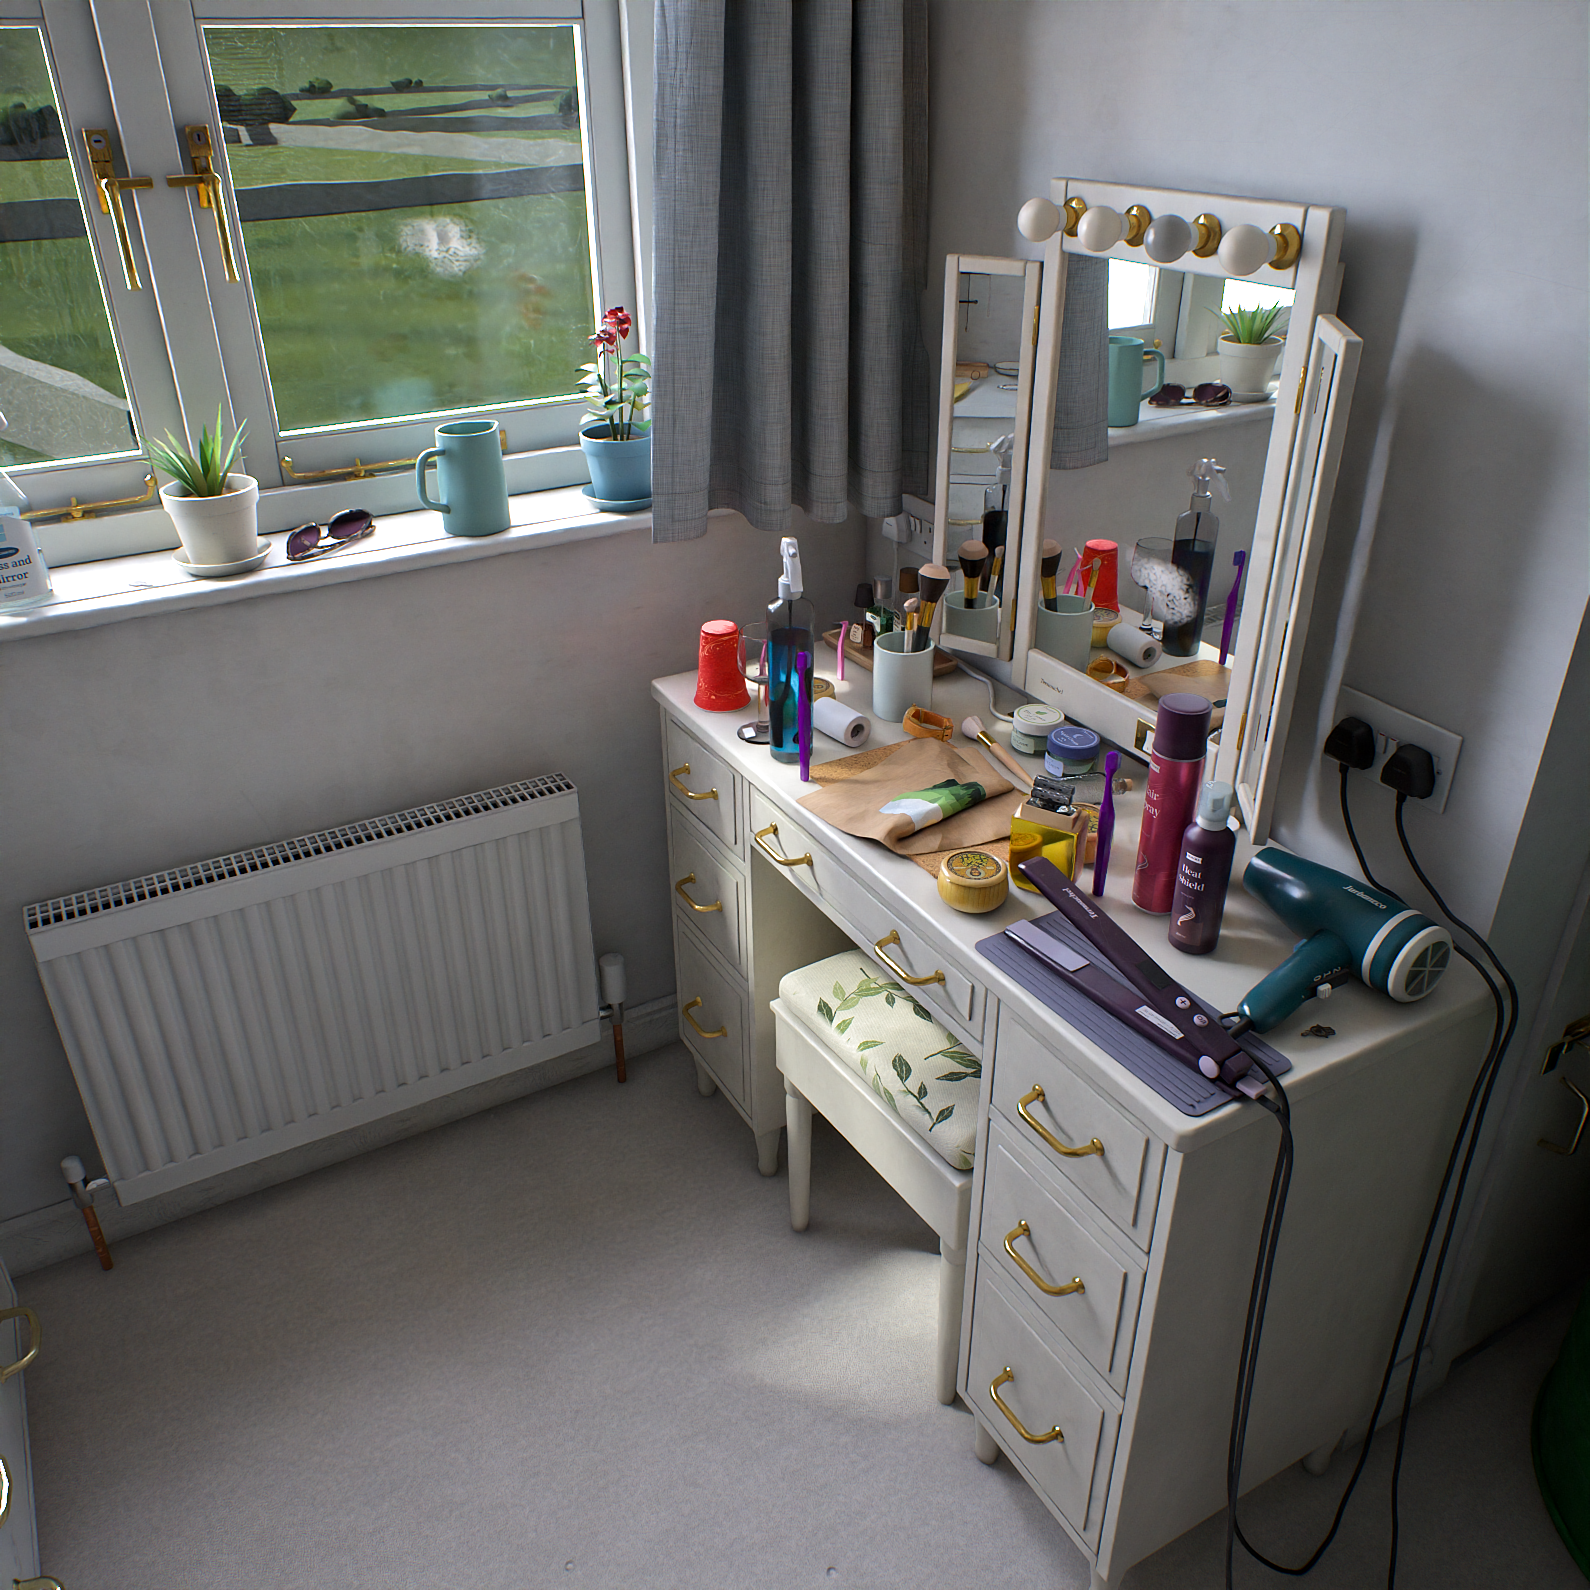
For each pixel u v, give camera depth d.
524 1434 1.738
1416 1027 1.249
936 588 1.762
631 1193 2.101
